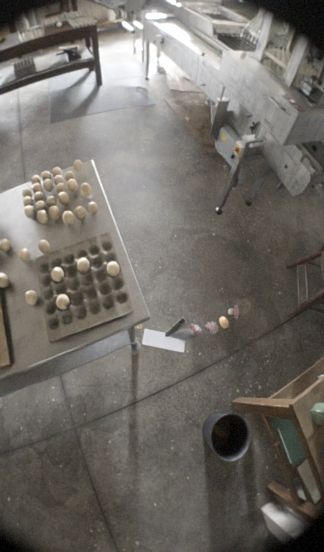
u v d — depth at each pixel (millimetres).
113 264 751
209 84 1758
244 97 1269
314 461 662
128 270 811
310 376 1116
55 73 2440
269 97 1065
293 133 1091
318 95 993
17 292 769
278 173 1457
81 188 879
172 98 2699
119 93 2720
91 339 720
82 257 822
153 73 2982
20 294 767
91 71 2998
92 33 2198
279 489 1102
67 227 873
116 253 808
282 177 1435
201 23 1915
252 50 1848
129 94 2712
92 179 969
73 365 1248
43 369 1231
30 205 867
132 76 2928
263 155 1528
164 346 1561
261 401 1092
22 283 782
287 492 1035
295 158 1262
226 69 1298
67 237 856
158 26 2069
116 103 2619
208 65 1645
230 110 1636
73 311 726
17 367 676
